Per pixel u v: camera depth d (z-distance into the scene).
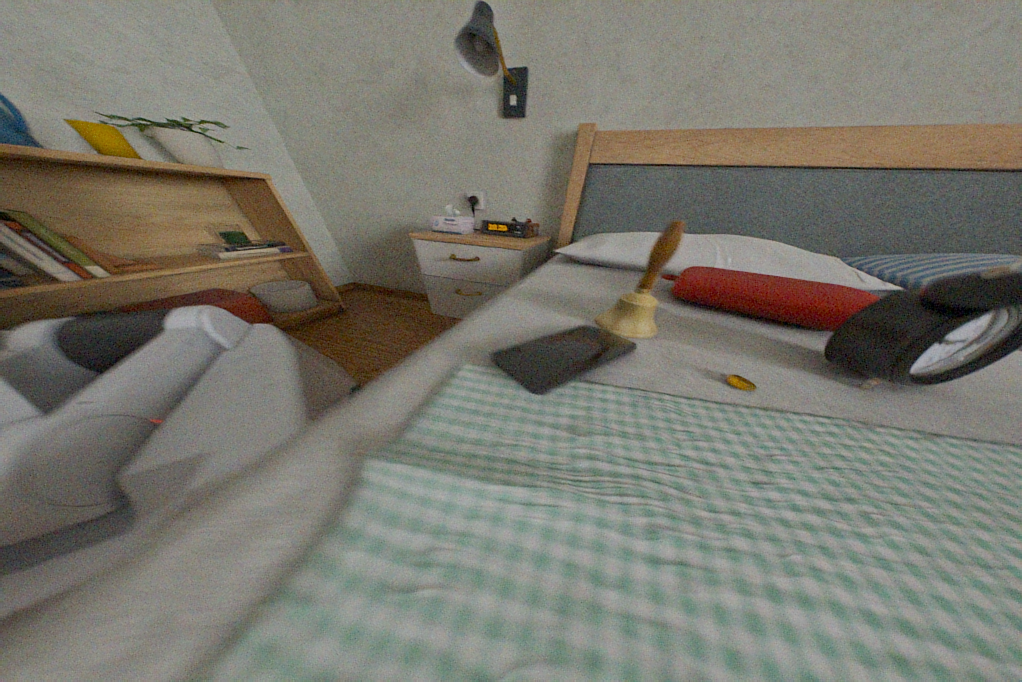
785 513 0.118
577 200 0.846
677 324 0.323
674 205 0.774
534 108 0.759
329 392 0.479
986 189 0.569
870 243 0.697
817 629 0.085
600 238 0.630
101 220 0.758
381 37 0.755
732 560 0.099
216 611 0.082
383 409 0.166
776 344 0.287
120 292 0.828
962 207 0.598
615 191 0.797
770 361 0.251
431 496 0.108
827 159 0.616
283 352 0.463
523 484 0.113
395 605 0.084
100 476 0.248
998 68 0.498
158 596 0.085
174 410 0.331
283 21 0.802
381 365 0.925
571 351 0.223
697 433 0.159
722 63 0.596
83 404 0.267
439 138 0.897
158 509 0.262
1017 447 0.163
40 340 0.361
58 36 0.638
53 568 0.220
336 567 0.092
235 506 0.110
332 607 0.083
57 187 0.684
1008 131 0.514
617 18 0.598
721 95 0.630
